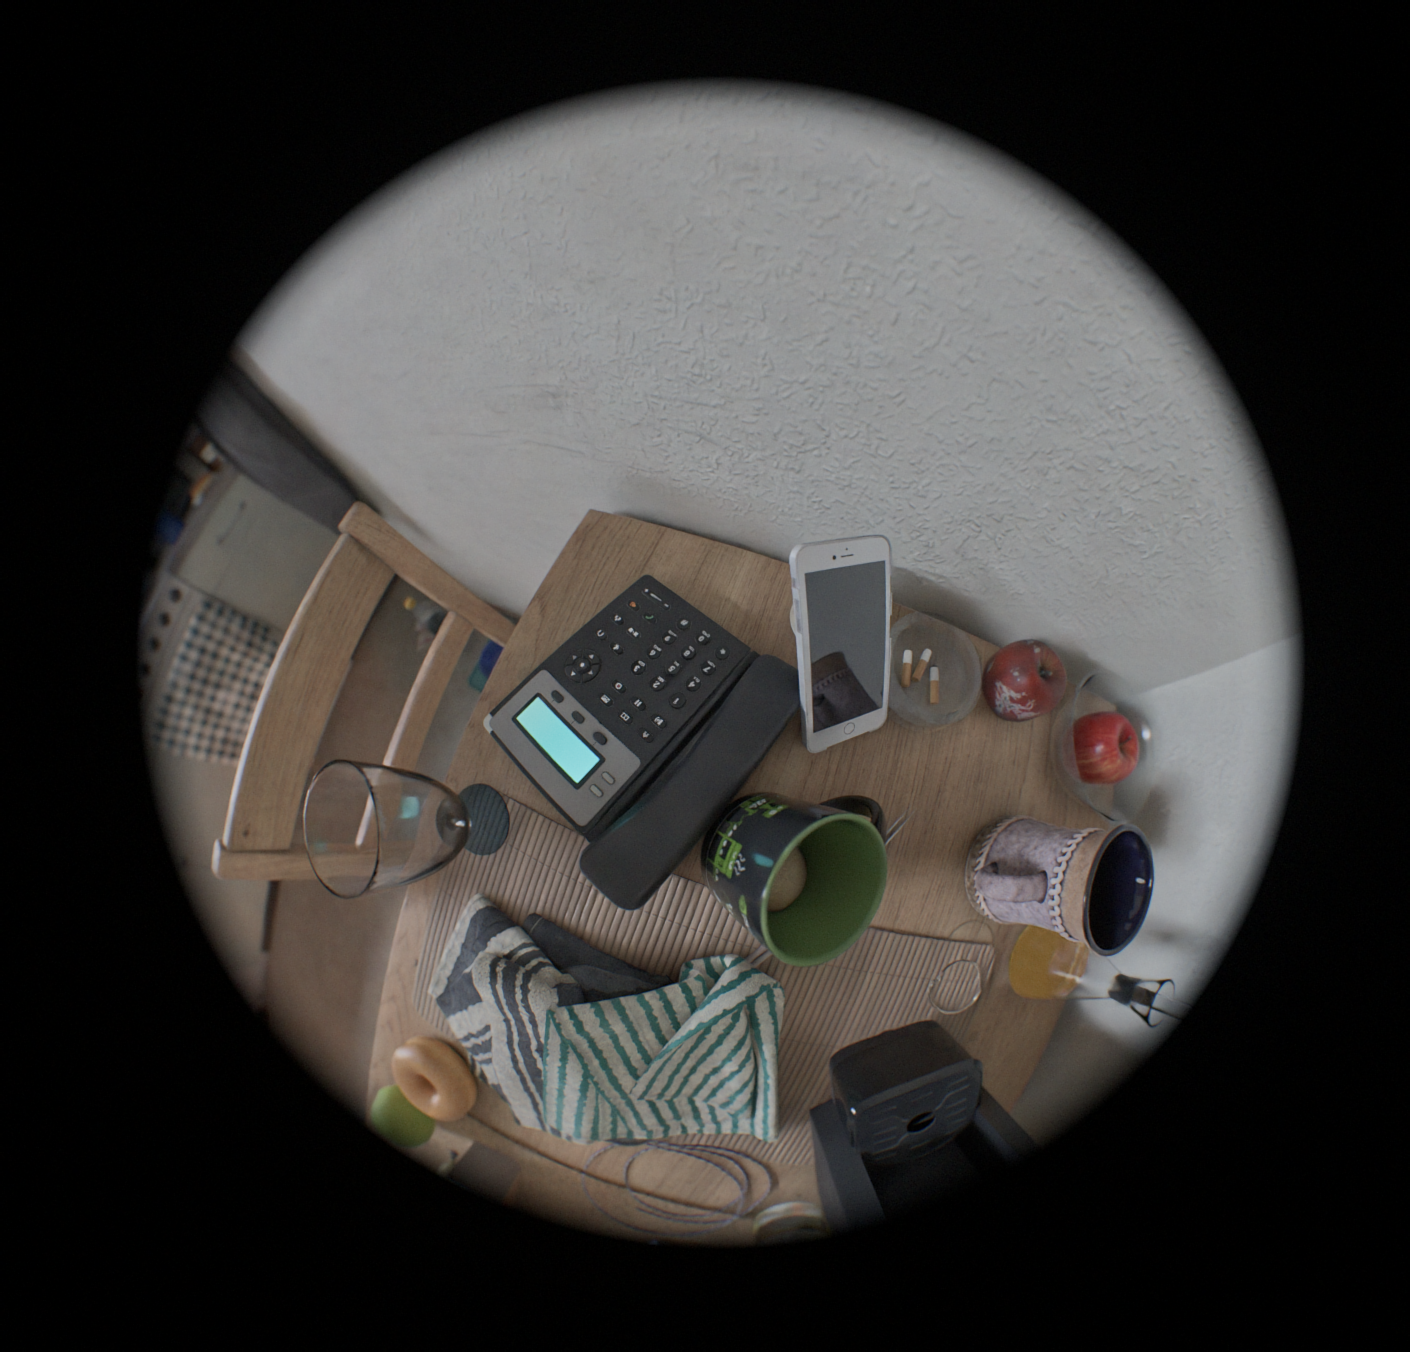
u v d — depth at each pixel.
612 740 0.252
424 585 0.328
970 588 0.288
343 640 0.249
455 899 0.237
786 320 0.150
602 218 0.108
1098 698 0.297
